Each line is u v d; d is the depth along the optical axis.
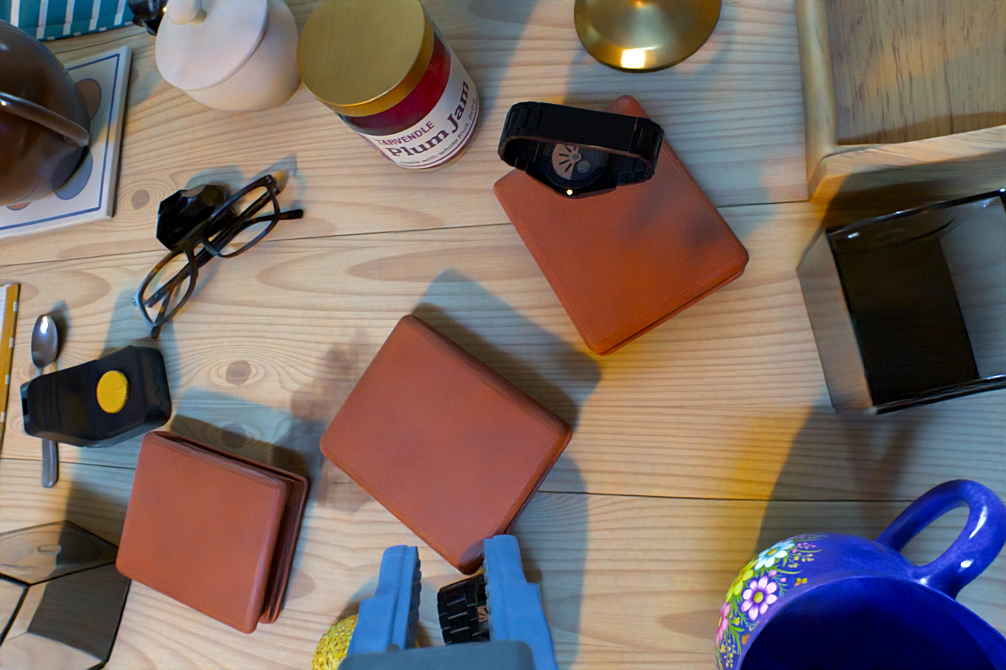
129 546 0.382
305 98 0.438
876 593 0.291
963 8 0.322
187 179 0.455
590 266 0.331
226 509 0.366
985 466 0.293
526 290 0.371
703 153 0.356
